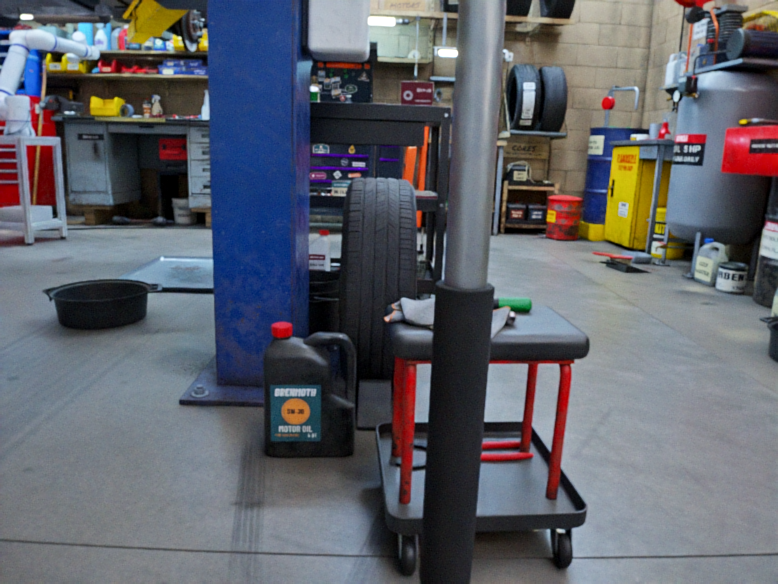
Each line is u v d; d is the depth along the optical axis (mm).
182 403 1622
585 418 1632
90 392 1673
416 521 963
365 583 970
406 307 1024
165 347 2081
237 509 1159
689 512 1193
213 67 1526
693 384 1907
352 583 968
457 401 426
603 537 1108
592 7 5428
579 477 1323
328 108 2292
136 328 2282
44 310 2473
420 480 1130
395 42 5471
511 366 2025
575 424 1593
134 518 1111
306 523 1125
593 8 5430
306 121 1765
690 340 2390
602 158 5225
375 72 5530
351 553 1044
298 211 1662
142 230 4920
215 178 1592
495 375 1936
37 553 993
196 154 4962
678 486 1292
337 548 1056
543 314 1115
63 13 2749
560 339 991
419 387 1814
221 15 1497
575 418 1630
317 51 1592
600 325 2568
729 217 3580
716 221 3609
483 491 1098
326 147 4857
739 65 3416
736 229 3594
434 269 2443
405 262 1498
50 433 1422
